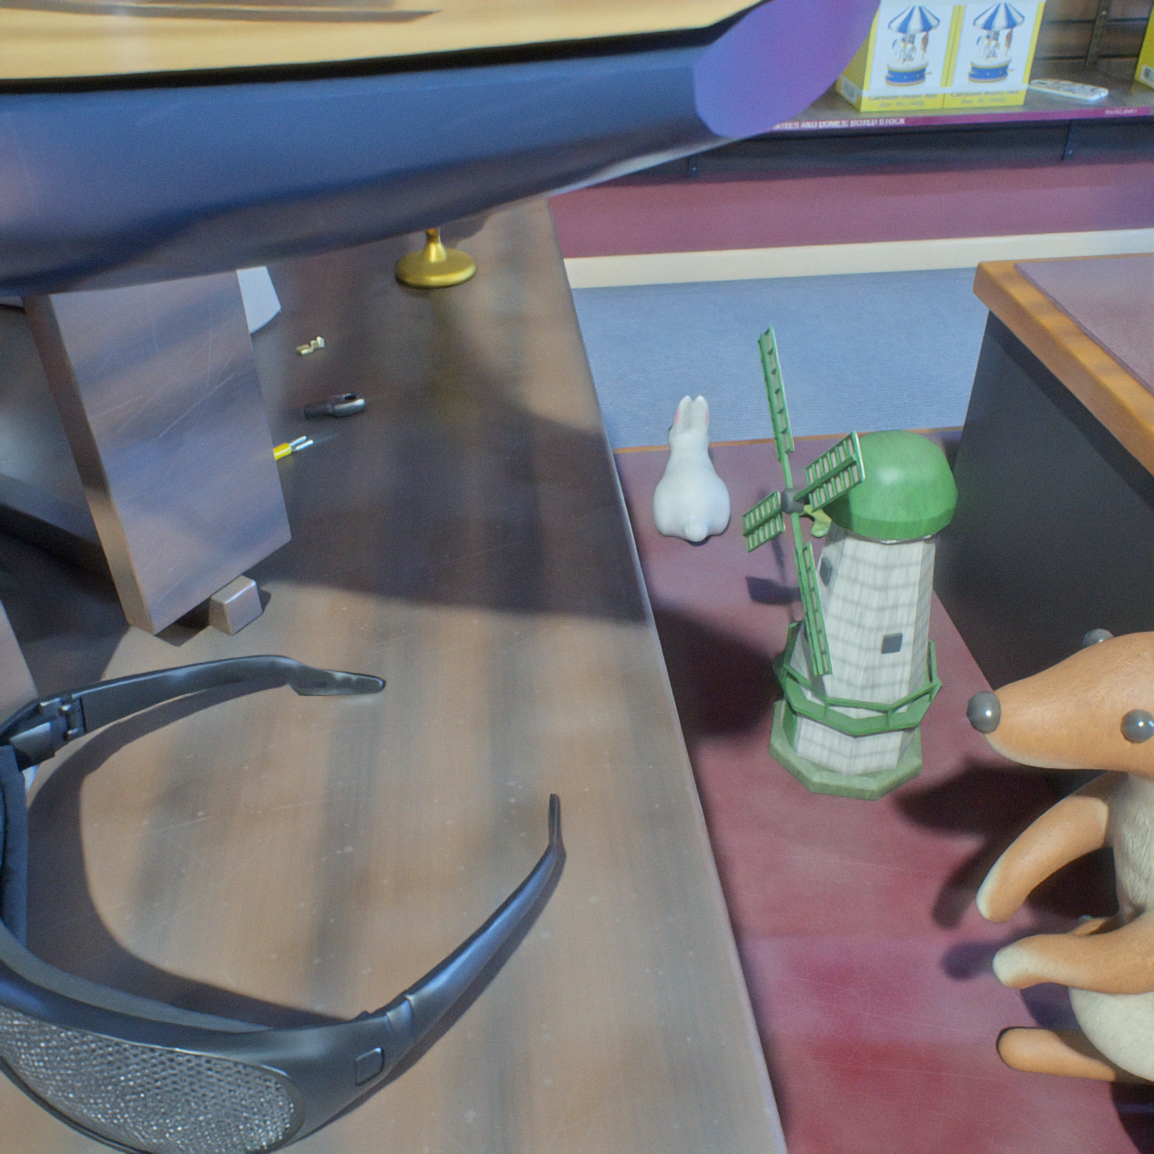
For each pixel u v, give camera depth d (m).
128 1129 0.279
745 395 2.270
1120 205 2.758
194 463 0.421
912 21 2.195
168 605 0.432
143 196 0.183
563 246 2.668
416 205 0.176
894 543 0.701
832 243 2.736
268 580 0.489
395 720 0.419
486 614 0.468
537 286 0.746
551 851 0.341
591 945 0.340
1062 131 2.622
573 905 0.352
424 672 0.440
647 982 0.330
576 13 0.167
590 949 0.339
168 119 0.170
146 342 0.385
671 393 2.281
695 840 0.372
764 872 0.755
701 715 0.876
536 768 0.398
